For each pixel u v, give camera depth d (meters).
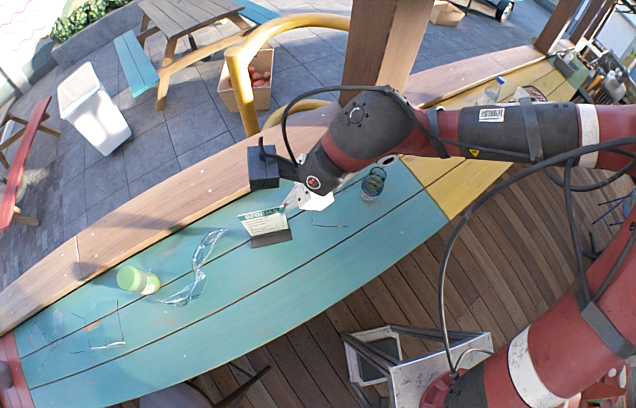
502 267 1.520
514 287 1.446
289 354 1.309
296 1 3.266
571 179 1.900
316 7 3.150
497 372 0.180
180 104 2.181
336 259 0.632
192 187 0.661
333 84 2.290
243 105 1.070
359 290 1.483
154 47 2.749
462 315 1.388
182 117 2.100
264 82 2.209
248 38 0.927
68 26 2.325
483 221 1.684
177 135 2.006
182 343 0.524
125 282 0.473
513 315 1.353
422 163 0.765
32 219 1.516
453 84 0.890
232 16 1.879
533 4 6.115
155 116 2.121
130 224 0.608
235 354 0.522
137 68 1.835
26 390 0.340
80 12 2.304
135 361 0.487
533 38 3.456
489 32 3.306
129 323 0.533
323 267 0.622
